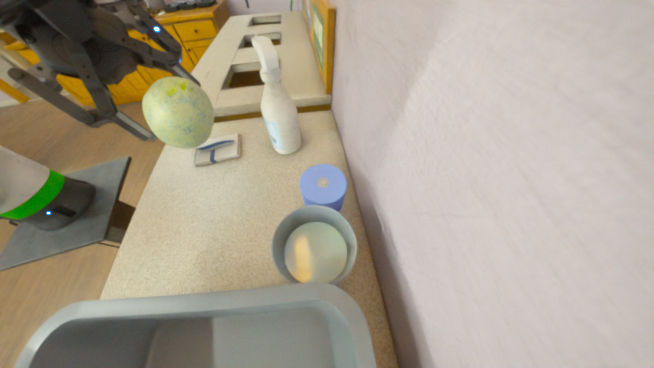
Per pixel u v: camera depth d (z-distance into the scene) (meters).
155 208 0.383
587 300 0.057
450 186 0.126
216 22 1.655
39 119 2.134
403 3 0.144
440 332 0.148
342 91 0.415
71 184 0.376
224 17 1.868
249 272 0.314
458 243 0.123
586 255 0.057
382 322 0.271
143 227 0.359
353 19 0.271
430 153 0.144
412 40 0.142
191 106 0.162
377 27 0.198
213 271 0.314
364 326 0.161
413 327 0.198
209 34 1.707
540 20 0.061
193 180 0.424
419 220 0.171
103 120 0.152
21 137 1.927
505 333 0.090
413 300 0.194
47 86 0.123
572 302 0.061
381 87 0.215
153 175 0.435
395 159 0.207
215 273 0.312
